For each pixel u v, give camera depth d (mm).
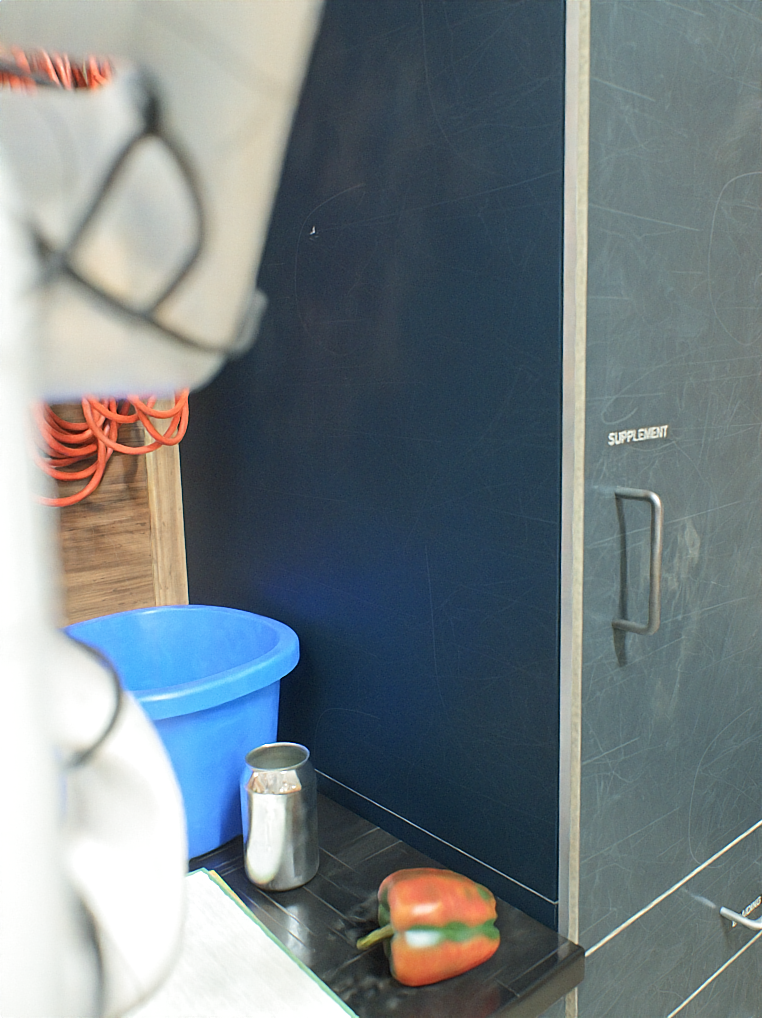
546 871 713
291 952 691
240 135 184
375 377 793
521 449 676
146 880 331
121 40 166
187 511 1091
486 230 674
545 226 633
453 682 767
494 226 668
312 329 854
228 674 790
